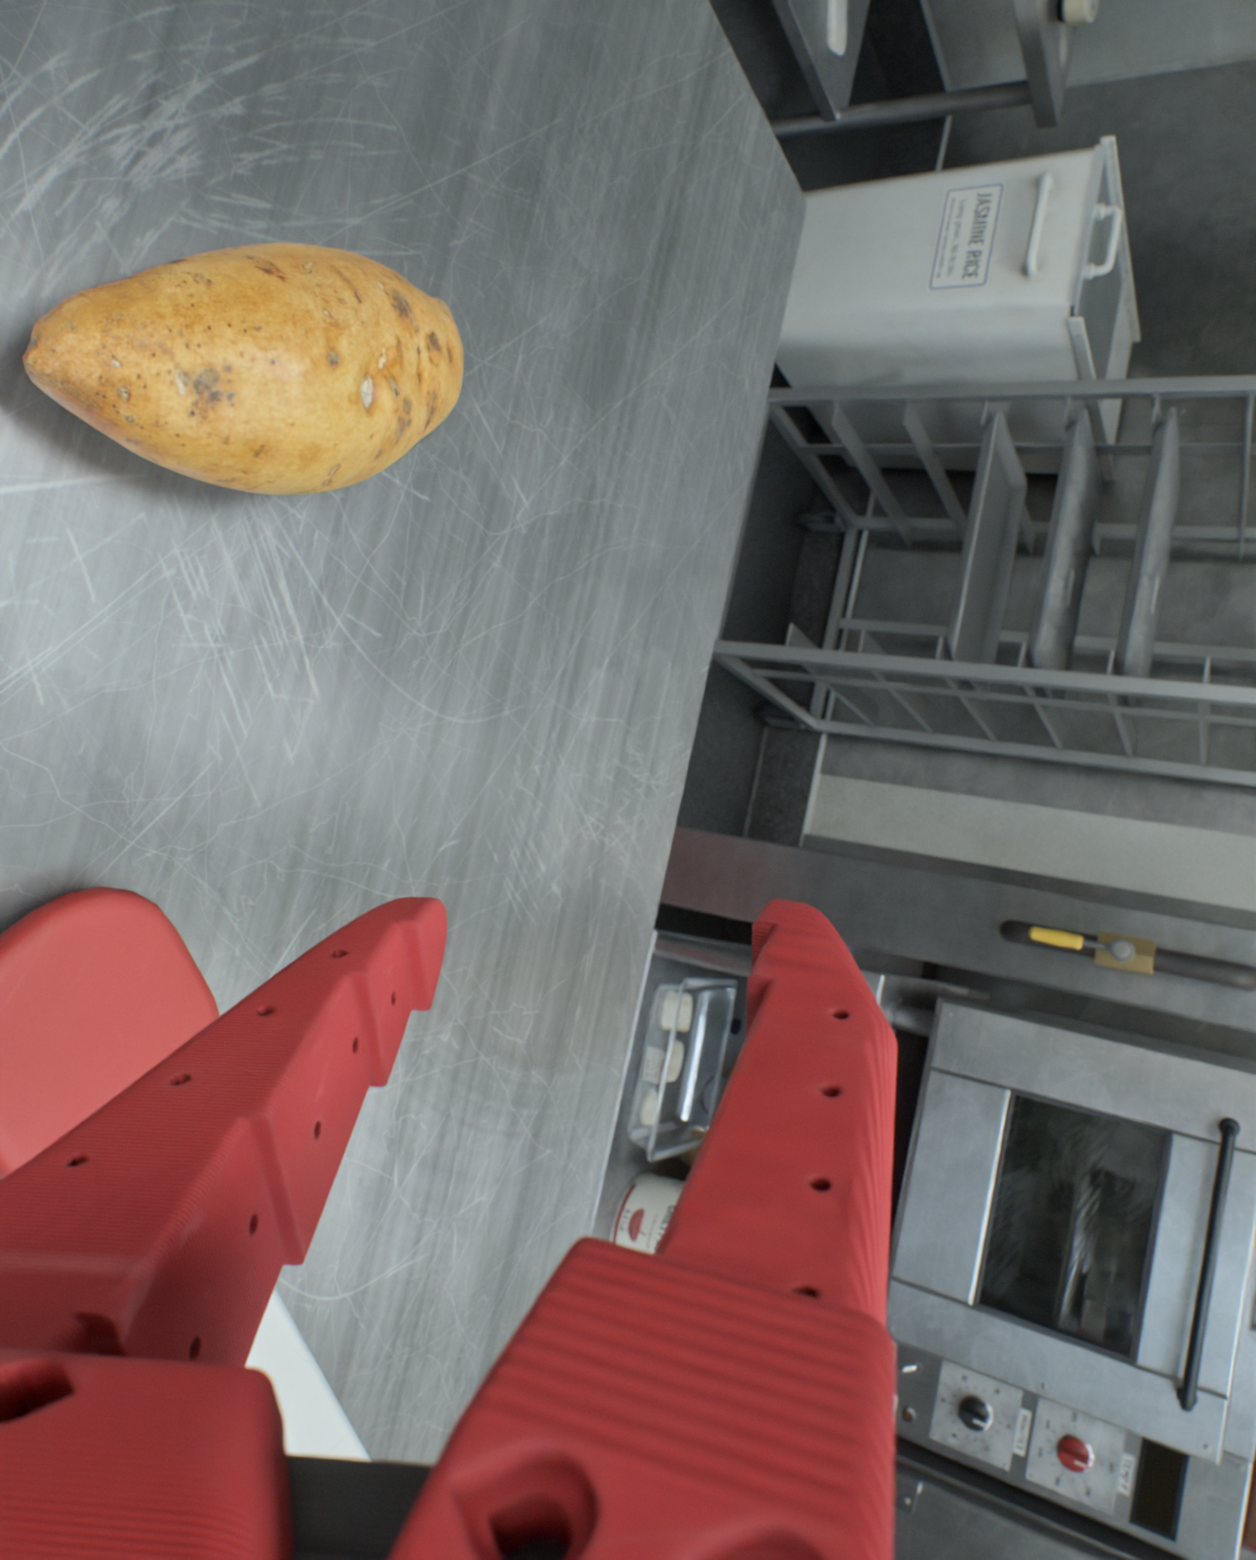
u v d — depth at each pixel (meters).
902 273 2.085
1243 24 2.539
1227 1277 1.524
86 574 0.245
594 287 0.399
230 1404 0.052
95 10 0.230
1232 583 2.422
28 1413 0.056
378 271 0.258
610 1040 0.490
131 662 0.258
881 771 2.693
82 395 0.214
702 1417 0.050
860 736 2.666
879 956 2.610
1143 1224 2.111
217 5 0.254
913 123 2.986
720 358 0.491
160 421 0.219
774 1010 0.098
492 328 0.354
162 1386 0.053
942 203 2.069
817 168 2.644
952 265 2.039
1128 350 2.544
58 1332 0.067
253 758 0.294
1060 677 1.850
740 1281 0.060
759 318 0.519
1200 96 2.657
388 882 0.347
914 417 2.116
